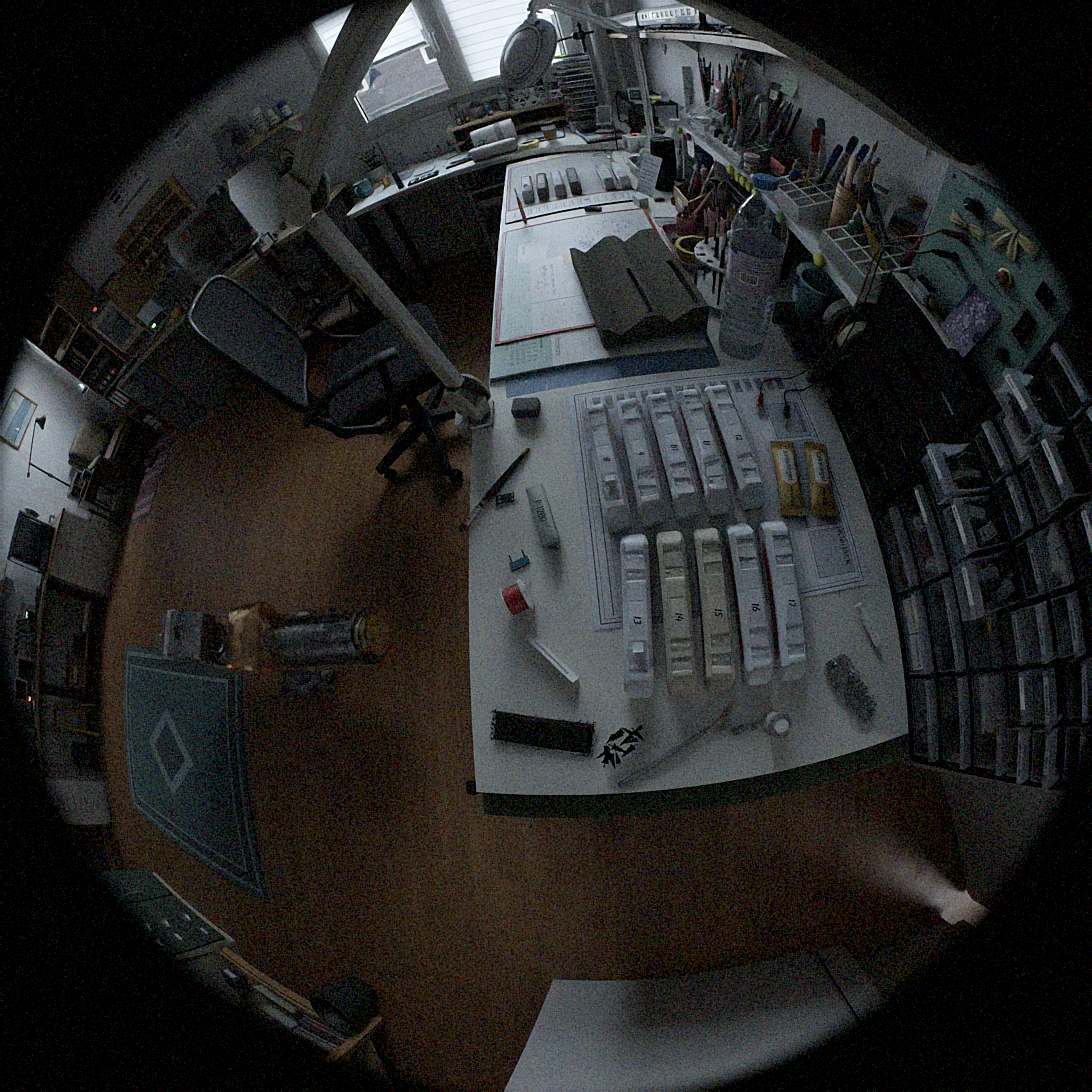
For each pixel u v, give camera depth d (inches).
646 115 32.74
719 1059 12.47
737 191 24.47
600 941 34.13
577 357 26.65
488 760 19.01
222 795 50.42
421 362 44.17
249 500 72.19
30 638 48.97
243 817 48.19
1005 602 8.67
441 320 75.98
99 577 80.31
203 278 53.34
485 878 40.09
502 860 40.75
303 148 7.74
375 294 16.50
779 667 16.96
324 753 50.12
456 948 36.15
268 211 48.97
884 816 31.61
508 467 24.55
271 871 43.86
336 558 60.94
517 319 29.31
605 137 41.00
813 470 19.81
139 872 39.24
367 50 3.96
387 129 47.19
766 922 30.44
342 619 39.20
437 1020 30.08
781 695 17.07
